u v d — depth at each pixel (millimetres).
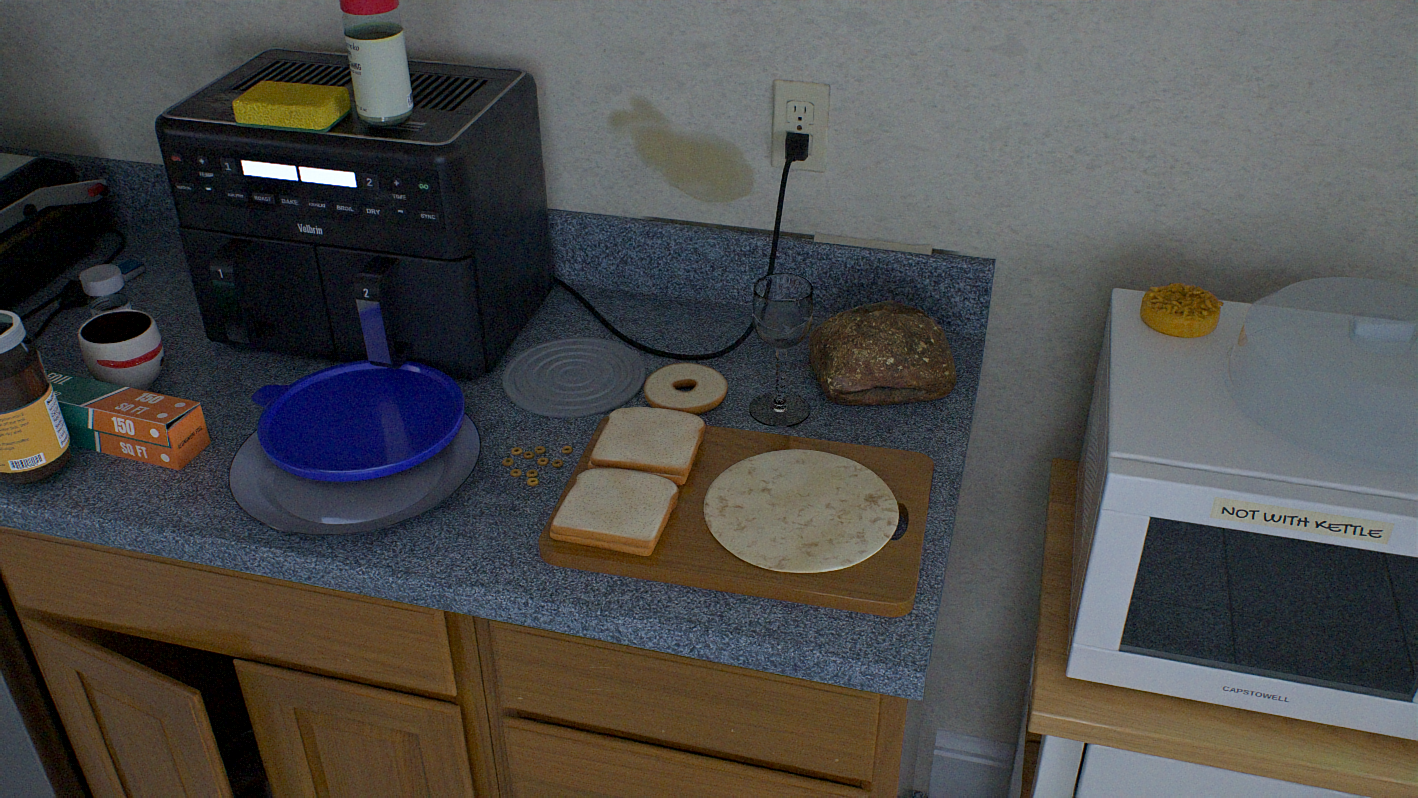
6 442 1369
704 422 1443
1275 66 1414
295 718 1529
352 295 1540
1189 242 1549
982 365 1715
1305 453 1206
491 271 1541
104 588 1476
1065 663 1372
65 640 1531
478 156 1459
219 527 1361
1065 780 1379
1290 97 1428
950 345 1646
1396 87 1394
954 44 1494
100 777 1691
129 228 1945
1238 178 1492
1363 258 1504
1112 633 1288
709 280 1732
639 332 1680
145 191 1905
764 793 1366
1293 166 1468
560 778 1444
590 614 1253
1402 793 1247
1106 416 1299
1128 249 1574
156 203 1912
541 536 1316
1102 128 1501
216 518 1373
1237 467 1189
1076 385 1695
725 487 1371
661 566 1276
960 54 1498
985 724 2073
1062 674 1359
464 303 1505
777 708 1289
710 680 1293
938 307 1663
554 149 1708
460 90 1546
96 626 1556
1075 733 1317
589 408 1530
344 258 1513
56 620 1601
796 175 1636
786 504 1346
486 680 1418
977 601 1939
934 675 2044
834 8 1508
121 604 1484
